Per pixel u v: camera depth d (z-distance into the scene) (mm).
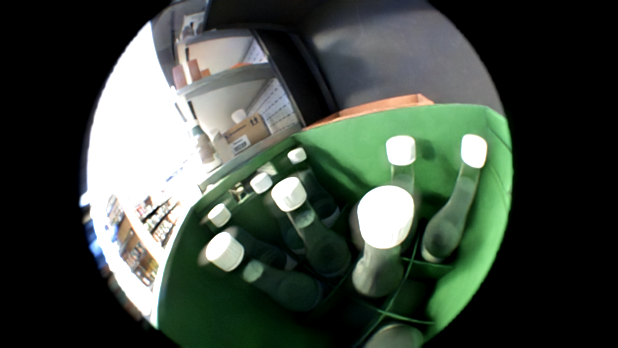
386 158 163
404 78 200
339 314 134
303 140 280
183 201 2110
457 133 57
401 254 138
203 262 87
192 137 265
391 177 172
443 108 61
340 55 284
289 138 292
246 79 299
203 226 163
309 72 395
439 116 71
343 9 130
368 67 257
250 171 237
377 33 149
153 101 930
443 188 100
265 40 264
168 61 253
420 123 97
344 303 157
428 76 136
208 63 315
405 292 103
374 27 138
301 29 270
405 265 118
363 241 286
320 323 118
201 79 206
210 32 154
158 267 387
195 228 130
